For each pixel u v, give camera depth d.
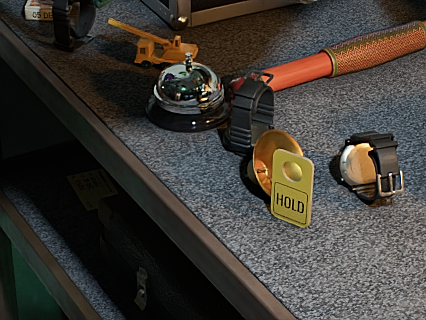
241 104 1.214
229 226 1.153
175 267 1.469
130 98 1.368
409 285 1.078
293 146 1.212
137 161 1.251
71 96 1.369
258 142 1.178
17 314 2.004
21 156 1.834
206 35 1.510
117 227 1.556
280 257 1.112
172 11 1.507
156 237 1.522
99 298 1.573
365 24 1.543
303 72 1.378
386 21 1.552
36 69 1.427
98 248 1.667
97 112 1.340
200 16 1.519
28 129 1.941
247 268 1.099
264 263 1.103
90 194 1.782
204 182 1.219
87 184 1.805
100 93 1.377
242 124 1.228
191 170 1.238
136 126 1.314
